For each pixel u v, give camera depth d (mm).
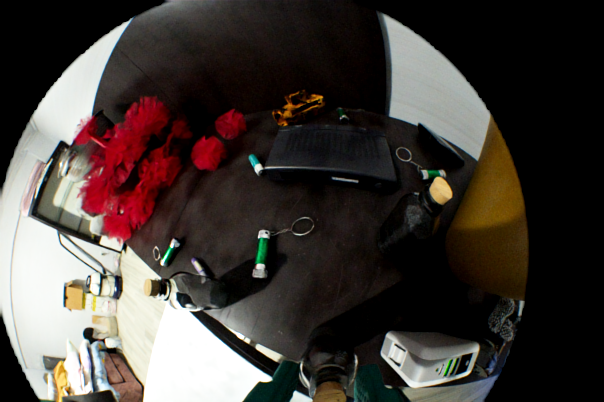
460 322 59
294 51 122
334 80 168
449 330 67
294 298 155
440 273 93
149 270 1314
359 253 141
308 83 202
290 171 170
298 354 136
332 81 173
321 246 159
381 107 172
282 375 59
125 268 1618
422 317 93
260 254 166
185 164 333
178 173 332
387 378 88
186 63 160
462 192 81
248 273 182
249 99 295
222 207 228
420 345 51
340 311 134
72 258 1054
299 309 150
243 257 190
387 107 172
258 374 174
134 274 1450
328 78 169
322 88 202
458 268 67
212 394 185
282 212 187
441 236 99
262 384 52
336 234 156
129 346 1234
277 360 693
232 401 171
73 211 962
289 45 108
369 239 140
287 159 168
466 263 51
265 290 169
